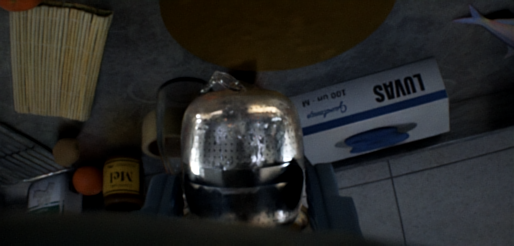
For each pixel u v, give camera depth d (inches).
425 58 26.14
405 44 24.79
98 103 27.08
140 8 20.52
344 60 25.68
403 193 30.65
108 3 19.96
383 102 26.11
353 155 30.35
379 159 31.50
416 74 26.00
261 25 21.96
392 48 25.03
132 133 30.73
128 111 28.23
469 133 30.00
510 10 22.61
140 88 26.18
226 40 22.71
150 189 7.28
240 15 21.20
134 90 26.29
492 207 28.17
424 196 30.08
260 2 20.55
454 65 27.04
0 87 24.44
